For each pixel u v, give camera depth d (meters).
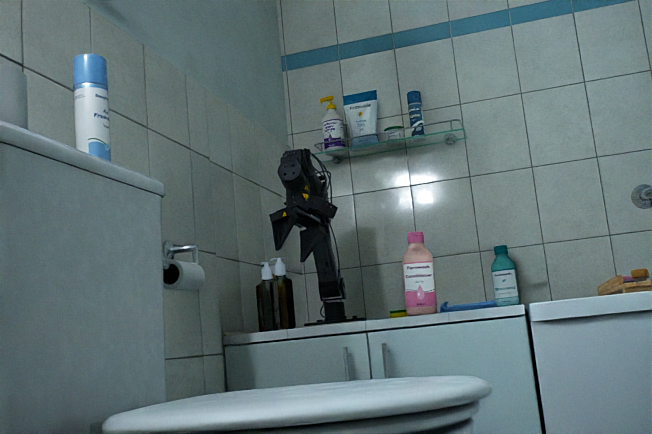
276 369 1.781
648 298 1.570
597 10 2.380
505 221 2.365
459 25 2.502
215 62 2.059
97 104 1.200
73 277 0.960
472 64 2.470
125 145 1.504
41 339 0.884
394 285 2.436
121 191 1.098
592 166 2.315
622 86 2.324
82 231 0.991
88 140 1.184
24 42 1.232
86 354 0.967
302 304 2.485
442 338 1.682
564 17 2.407
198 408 0.792
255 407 0.750
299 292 2.472
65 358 0.924
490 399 1.634
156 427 0.756
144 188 1.160
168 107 1.718
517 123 2.400
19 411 0.833
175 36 1.829
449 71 2.489
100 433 0.882
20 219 0.873
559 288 2.290
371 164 2.518
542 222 2.333
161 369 1.151
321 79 2.615
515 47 2.438
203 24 2.014
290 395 0.824
